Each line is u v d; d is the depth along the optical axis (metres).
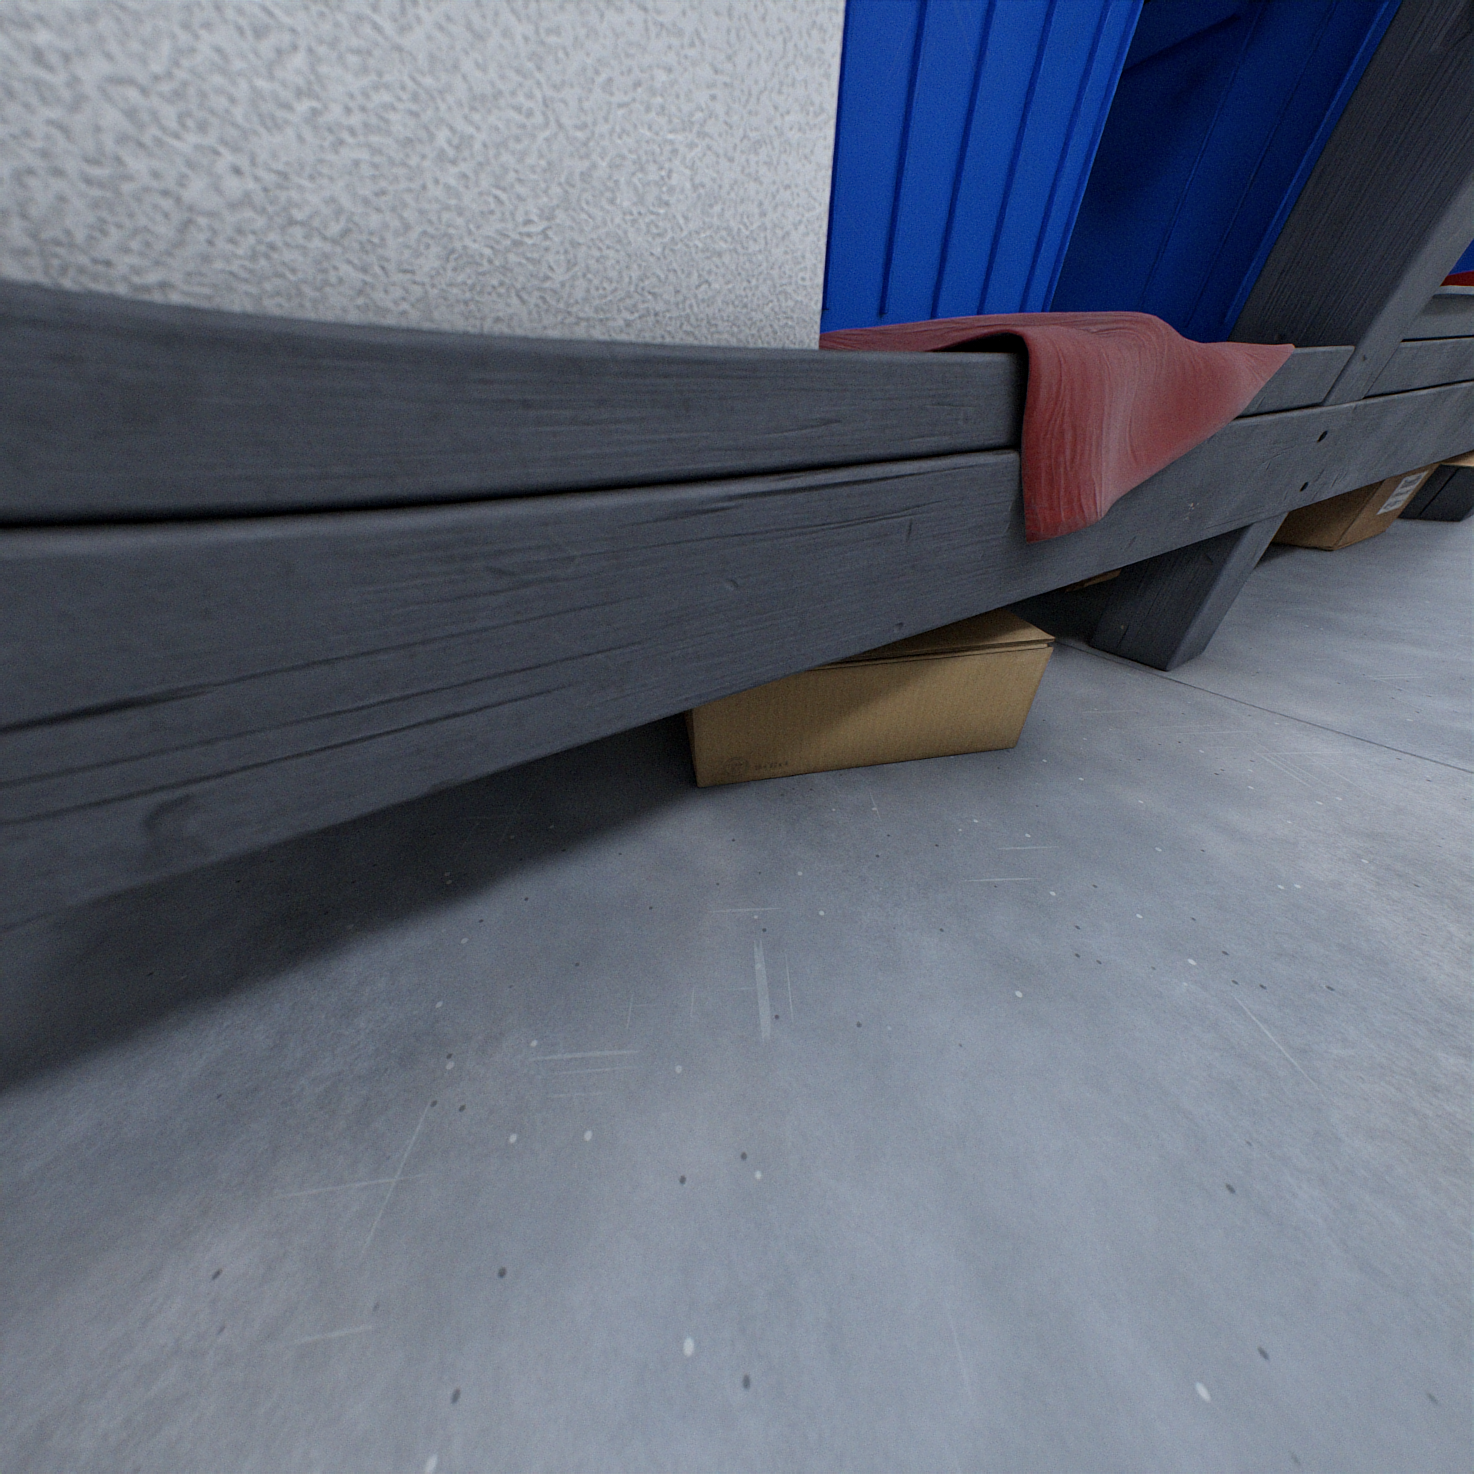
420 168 0.135
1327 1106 0.246
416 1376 0.181
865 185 0.334
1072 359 0.243
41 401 0.104
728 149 0.168
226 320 0.110
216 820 0.145
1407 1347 0.193
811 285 0.200
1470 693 0.551
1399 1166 0.230
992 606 0.314
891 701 0.412
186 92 0.116
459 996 0.281
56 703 0.119
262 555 0.124
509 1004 0.277
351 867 0.357
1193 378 0.301
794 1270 0.197
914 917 0.321
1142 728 0.498
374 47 0.125
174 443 0.113
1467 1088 0.255
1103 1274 0.199
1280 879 0.350
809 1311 0.190
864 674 0.392
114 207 0.117
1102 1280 0.198
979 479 0.252
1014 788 0.424
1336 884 0.348
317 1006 0.279
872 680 0.396
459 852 0.367
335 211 0.131
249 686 0.134
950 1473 0.167
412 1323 0.190
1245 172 0.533
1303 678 0.580
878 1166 0.221
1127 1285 0.197
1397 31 0.395
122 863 0.139
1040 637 0.411
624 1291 0.194
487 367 0.134
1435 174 0.394
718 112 0.162
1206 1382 0.182
